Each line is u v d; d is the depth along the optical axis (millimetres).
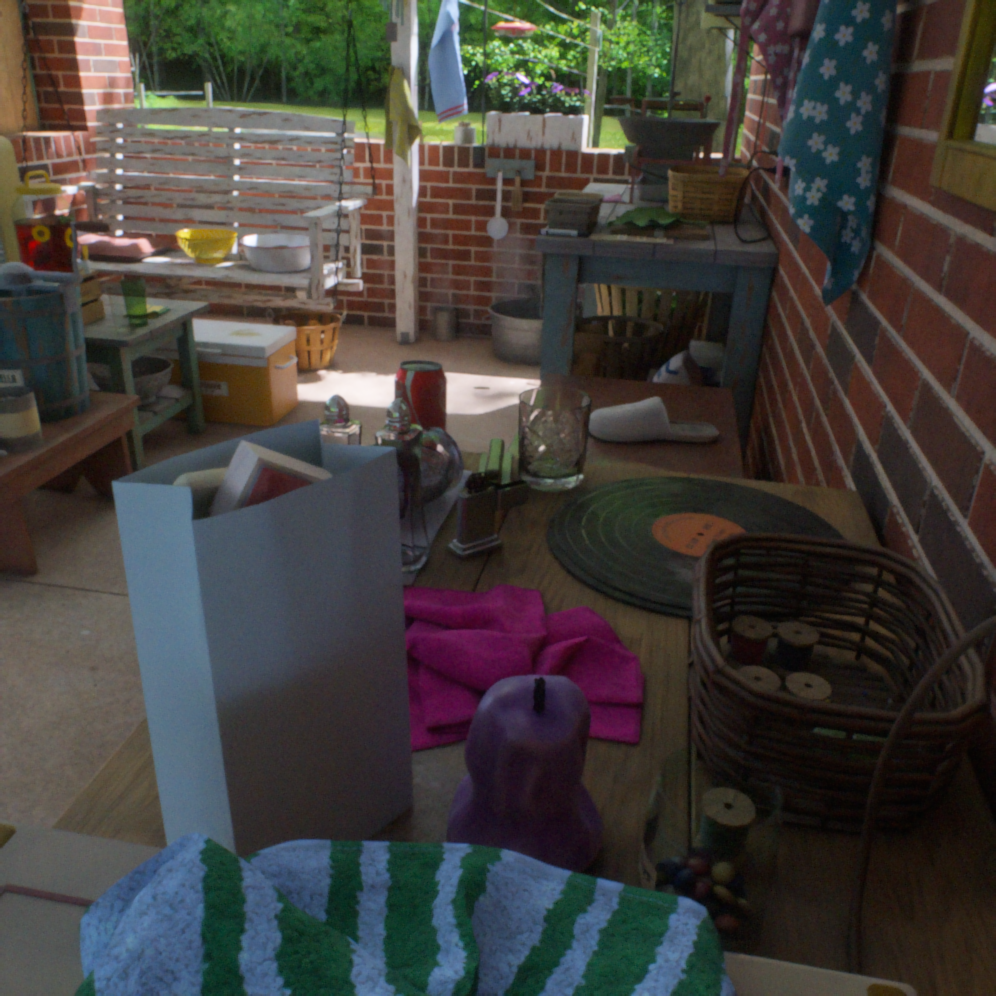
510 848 514
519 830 514
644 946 289
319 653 473
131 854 333
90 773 1644
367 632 500
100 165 4055
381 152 4191
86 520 2551
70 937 300
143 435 3149
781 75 1716
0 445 2214
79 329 2405
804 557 727
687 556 891
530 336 3988
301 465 456
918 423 899
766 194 2673
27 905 311
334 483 446
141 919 253
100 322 2769
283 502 423
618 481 1053
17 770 1645
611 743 645
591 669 713
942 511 796
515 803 502
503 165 4090
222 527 404
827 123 1151
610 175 4043
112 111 4005
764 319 2327
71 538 2452
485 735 498
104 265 3669
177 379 3246
